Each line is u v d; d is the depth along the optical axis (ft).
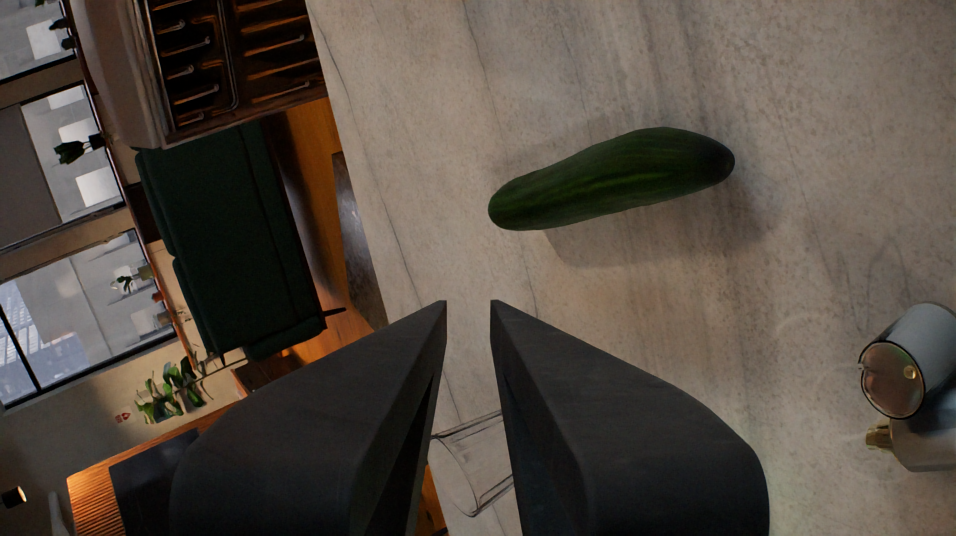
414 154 2.018
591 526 0.228
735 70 0.998
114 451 23.352
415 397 0.359
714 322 1.253
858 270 0.948
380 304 7.218
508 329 0.402
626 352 1.523
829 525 1.174
